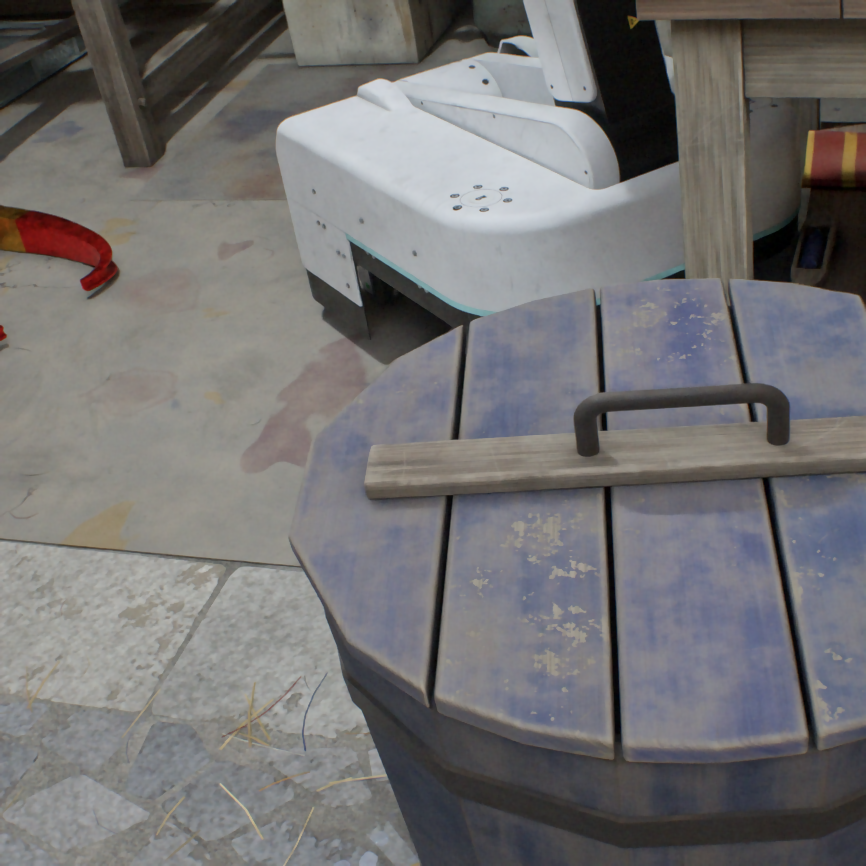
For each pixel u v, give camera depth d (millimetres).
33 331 2247
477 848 760
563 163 1647
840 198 1881
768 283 914
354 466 805
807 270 1681
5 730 1516
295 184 1955
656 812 659
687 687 634
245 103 2949
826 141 1988
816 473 744
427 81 1967
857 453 736
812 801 648
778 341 856
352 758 1424
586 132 1606
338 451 819
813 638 648
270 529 1749
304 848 1336
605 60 1586
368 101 1922
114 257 2428
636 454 759
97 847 1368
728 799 649
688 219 1118
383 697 733
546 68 1651
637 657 653
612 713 629
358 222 1830
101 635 1626
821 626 654
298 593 1645
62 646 1618
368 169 1745
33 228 2434
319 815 1369
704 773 634
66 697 1548
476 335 905
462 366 893
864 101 2583
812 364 831
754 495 739
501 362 875
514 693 644
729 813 657
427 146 1771
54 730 1506
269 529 1749
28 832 1392
